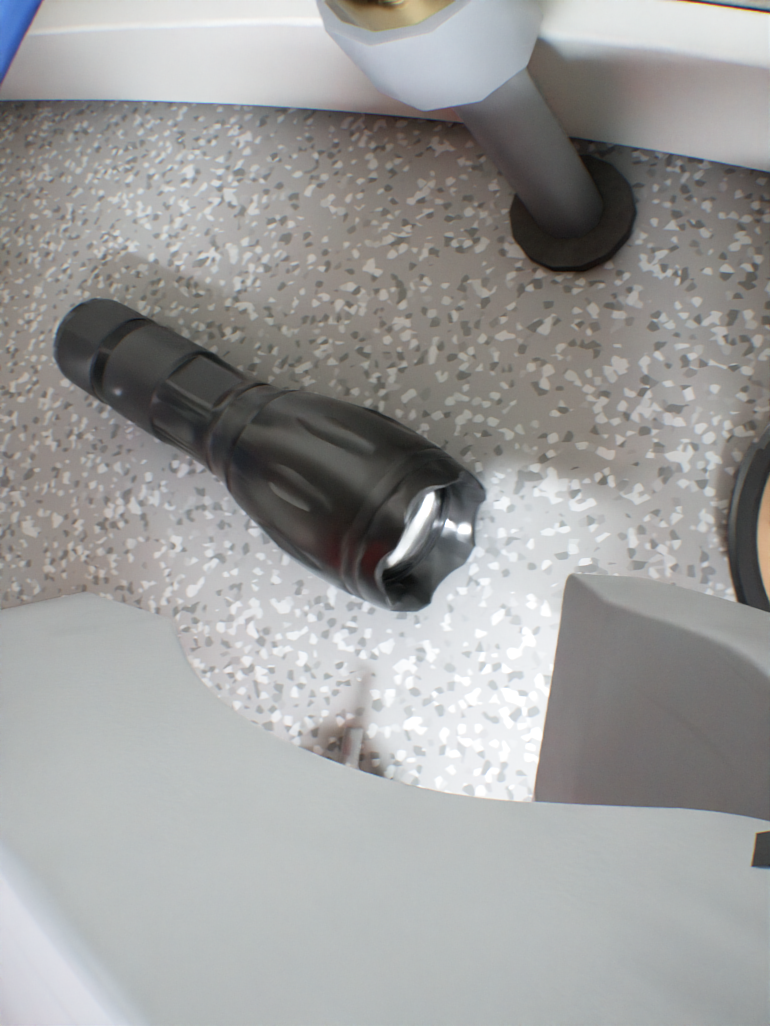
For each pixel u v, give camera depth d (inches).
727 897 2.31
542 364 9.09
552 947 2.13
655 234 8.79
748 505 7.79
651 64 7.24
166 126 11.68
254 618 10.01
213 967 2.00
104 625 4.20
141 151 11.79
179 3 9.26
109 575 10.91
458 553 8.92
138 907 2.17
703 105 7.58
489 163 9.64
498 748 8.73
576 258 8.92
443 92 6.07
